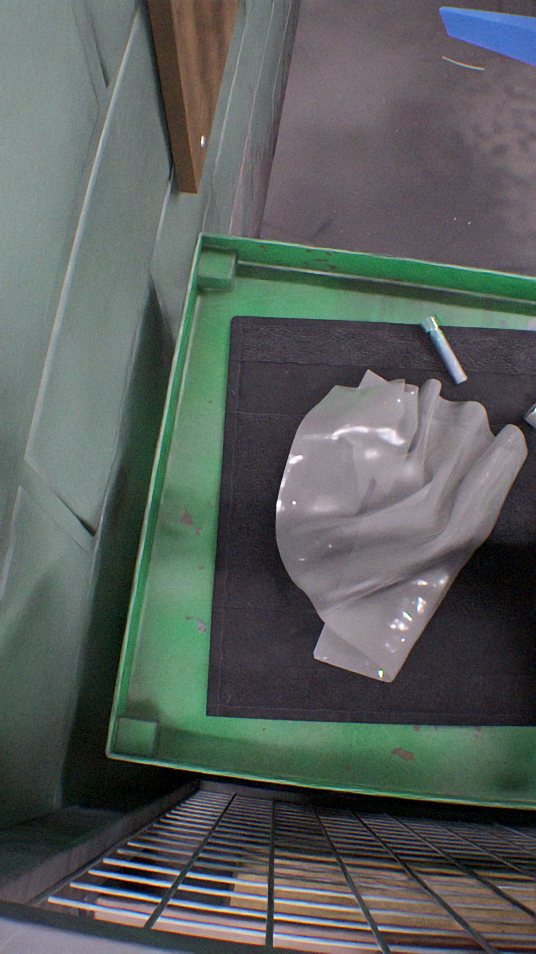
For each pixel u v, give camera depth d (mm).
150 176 653
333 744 632
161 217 728
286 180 1636
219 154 973
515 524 664
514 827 1281
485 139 1658
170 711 638
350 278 715
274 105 1495
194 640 650
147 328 738
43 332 472
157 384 821
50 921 306
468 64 1701
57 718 601
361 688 637
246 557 659
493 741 631
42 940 297
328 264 704
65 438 536
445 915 511
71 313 509
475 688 636
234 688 637
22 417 456
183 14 576
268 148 1518
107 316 593
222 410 690
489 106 1677
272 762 629
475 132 1662
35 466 489
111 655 773
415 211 1620
